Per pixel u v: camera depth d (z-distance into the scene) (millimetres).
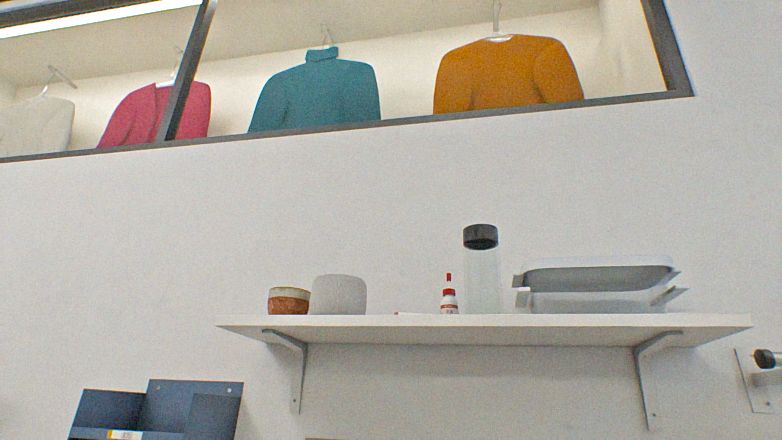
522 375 800
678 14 1077
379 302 918
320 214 1044
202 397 768
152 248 1106
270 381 893
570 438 742
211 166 1185
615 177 928
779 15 1016
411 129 1097
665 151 930
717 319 597
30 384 1009
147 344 990
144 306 1036
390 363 859
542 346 814
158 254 1094
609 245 869
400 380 841
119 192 1215
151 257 1094
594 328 637
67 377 996
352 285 798
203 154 1211
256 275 1008
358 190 1051
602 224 890
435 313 883
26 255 1186
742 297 780
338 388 859
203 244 1078
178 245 1093
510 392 792
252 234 1060
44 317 1083
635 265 667
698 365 749
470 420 786
